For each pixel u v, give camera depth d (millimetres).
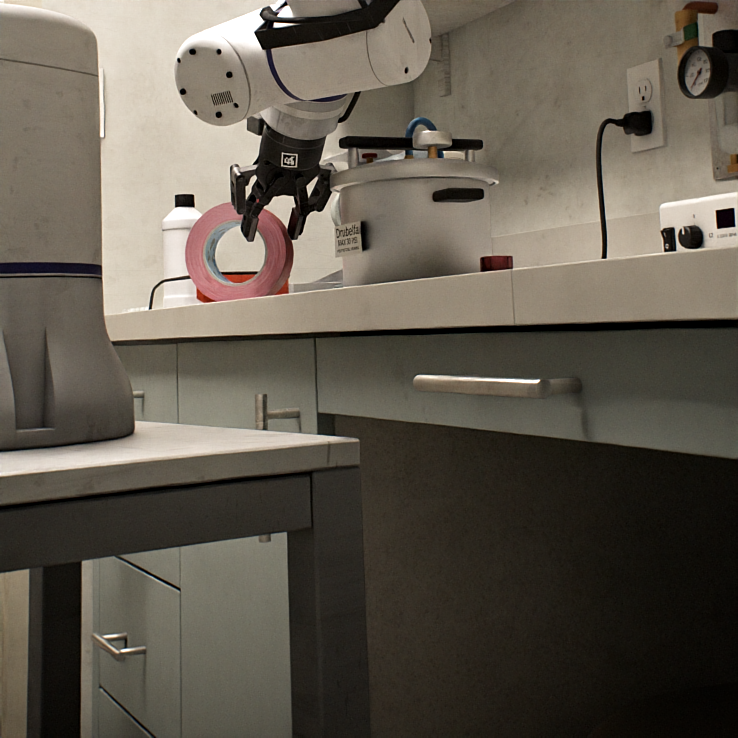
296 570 787
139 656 1797
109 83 2146
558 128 1938
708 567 1410
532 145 2001
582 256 1847
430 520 1291
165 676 1687
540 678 1318
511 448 1336
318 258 2253
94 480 704
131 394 910
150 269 2136
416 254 1384
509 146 2062
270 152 1568
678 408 771
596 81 1853
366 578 1259
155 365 1760
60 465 704
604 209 1697
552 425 890
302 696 777
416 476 1291
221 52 1340
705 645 1396
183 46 1369
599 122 1845
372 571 1262
